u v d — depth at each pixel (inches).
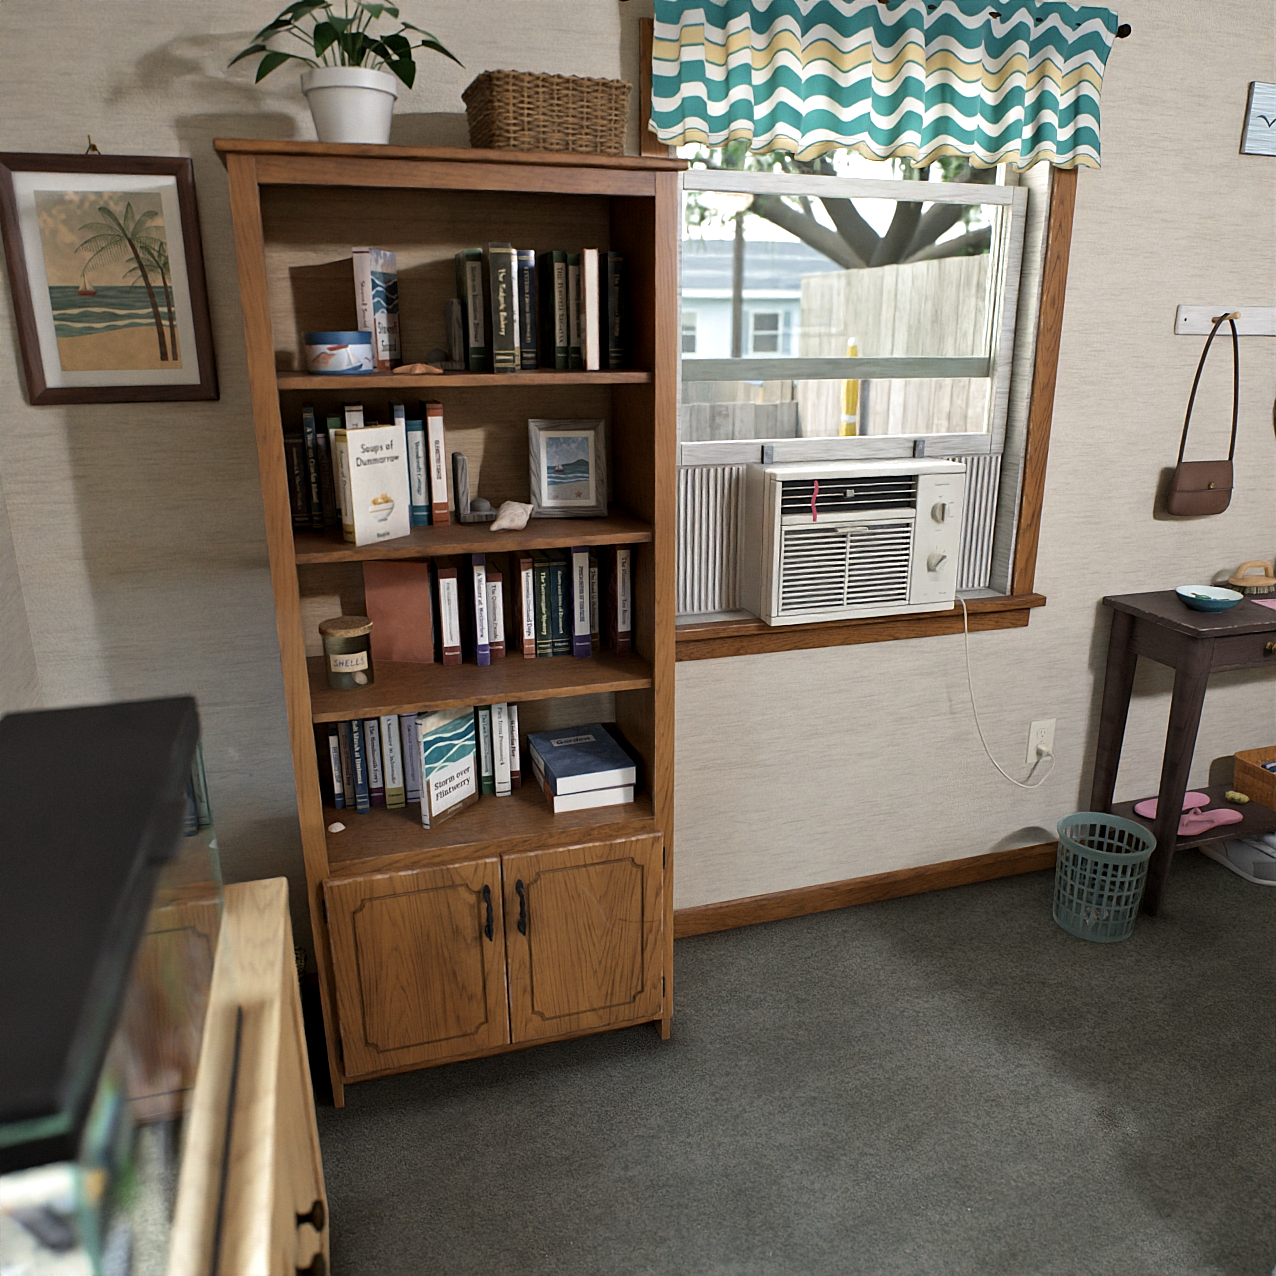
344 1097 78.88
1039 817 110.78
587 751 82.46
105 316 70.25
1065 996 90.78
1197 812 106.85
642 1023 87.25
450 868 73.26
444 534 71.48
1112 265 94.06
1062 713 107.58
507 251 65.05
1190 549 106.65
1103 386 97.53
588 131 65.99
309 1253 52.48
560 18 74.00
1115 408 98.68
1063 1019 87.71
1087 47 83.76
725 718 95.08
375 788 79.50
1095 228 92.42
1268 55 92.86
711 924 100.73
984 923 102.18
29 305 68.45
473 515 75.83
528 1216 68.17
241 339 73.62
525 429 80.93
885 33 79.08
